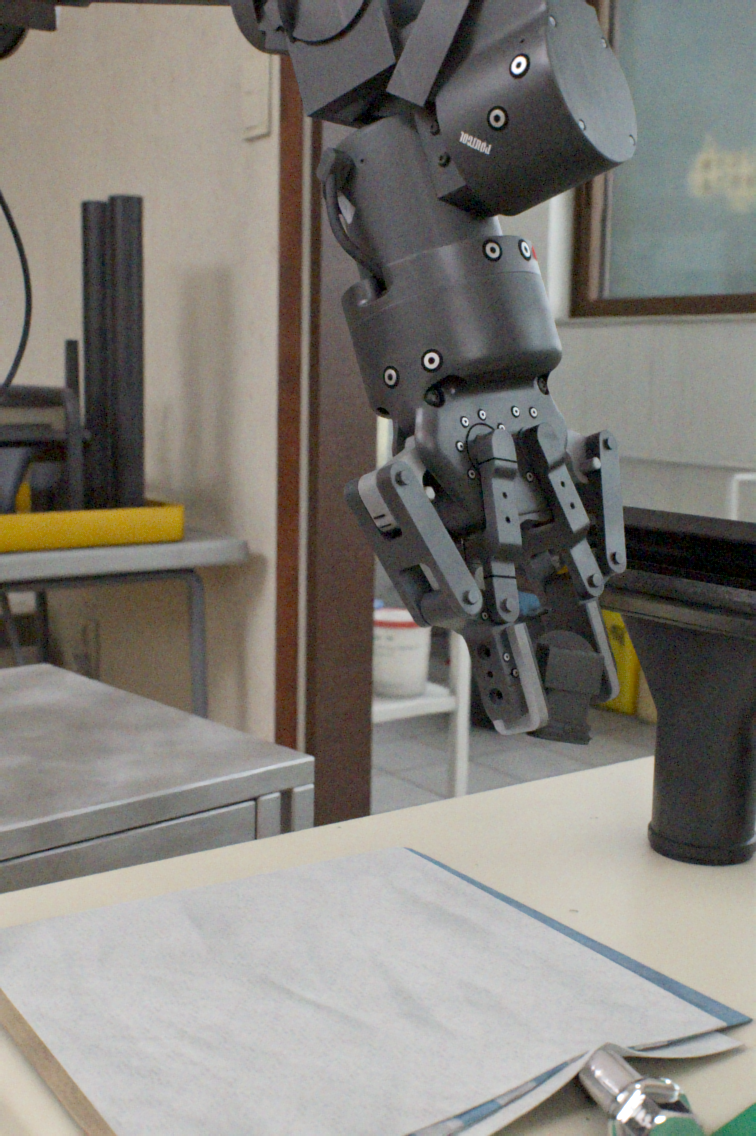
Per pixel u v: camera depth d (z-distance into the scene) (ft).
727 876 1.871
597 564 1.751
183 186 6.963
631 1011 1.441
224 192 6.627
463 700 7.310
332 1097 1.261
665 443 11.720
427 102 1.574
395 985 1.492
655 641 1.939
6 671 3.200
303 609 6.333
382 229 1.629
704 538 1.896
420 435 1.578
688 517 1.939
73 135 8.026
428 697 7.257
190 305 6.985
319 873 1.816
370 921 1.662
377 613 7.408
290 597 6.321
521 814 2.115
